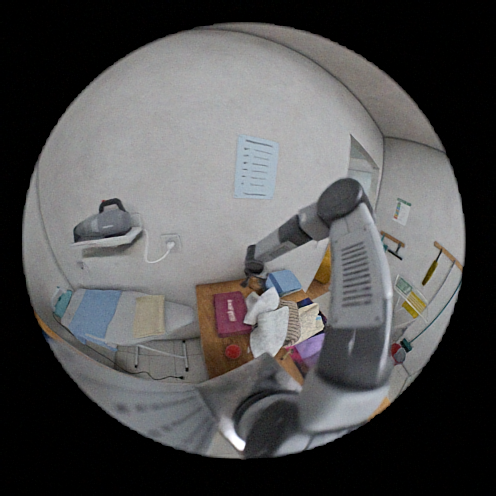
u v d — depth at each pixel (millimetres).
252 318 466
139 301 495
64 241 246
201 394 119
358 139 548
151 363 650
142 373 505
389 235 911
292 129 443
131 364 531
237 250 680
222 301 554
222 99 302
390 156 629
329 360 64
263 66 206
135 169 338
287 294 674
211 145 402
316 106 380
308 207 254
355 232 121
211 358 347
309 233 252
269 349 367
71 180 175
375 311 59
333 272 128
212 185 485
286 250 331
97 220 269
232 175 490
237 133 404
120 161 291
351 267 107
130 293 532
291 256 853
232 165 469
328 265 1775
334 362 58
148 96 183
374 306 63
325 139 505
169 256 567
